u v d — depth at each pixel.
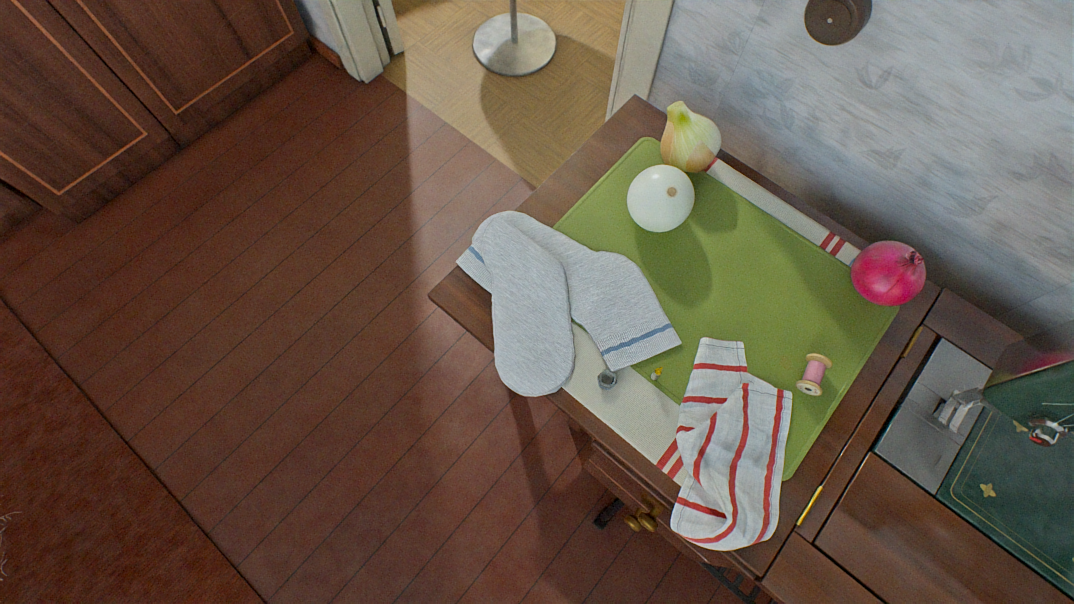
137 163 1.588
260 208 1.592
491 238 0.673
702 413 0.609
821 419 0.612
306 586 1.216
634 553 1.252
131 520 1.258
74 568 1.218
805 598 0.544
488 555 1.246
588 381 0.626
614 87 1.000
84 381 1.387
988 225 0.711
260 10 1.539
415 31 1.876
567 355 0.632
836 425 0.612
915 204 0.760
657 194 0.634
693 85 0.872
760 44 0.742
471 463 1.324
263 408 1.367
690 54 0.832
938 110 0.649
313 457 1.323
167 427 1.345
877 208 0.807
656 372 0.603
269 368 1.407
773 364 0.636
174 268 1.513
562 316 0.648
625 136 0.764
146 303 1.472
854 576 0.555
